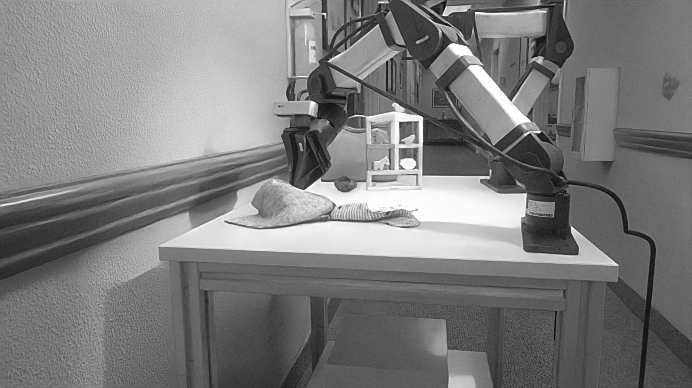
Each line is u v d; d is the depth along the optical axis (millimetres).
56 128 655
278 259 699
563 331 656
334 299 2462
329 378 1044
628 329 2269
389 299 688
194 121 1028
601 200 2997
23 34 600
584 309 652
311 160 948
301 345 1903
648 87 2362
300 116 905
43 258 625
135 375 840
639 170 2447
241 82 1270
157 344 905
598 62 3103
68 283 682
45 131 636
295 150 937
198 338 755
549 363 1969
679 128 2053
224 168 1113
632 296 2473
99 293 745
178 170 903
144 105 851
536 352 2060
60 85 660
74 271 693
